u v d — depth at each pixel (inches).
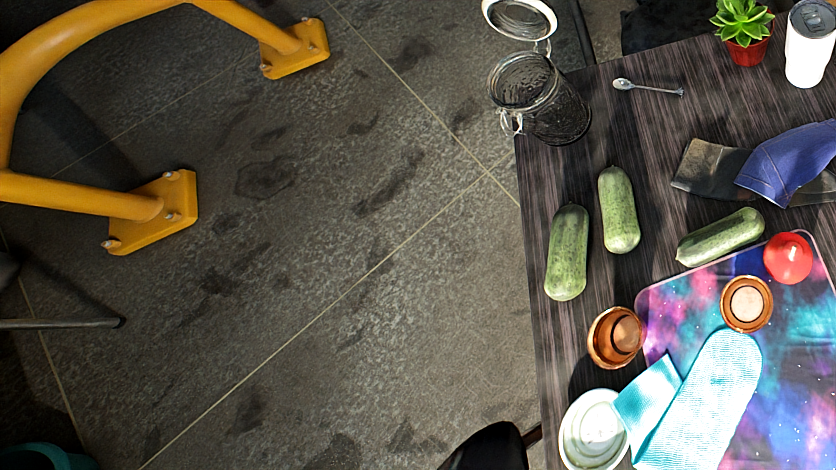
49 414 44.87
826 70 30.43
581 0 69.89
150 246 52.48
